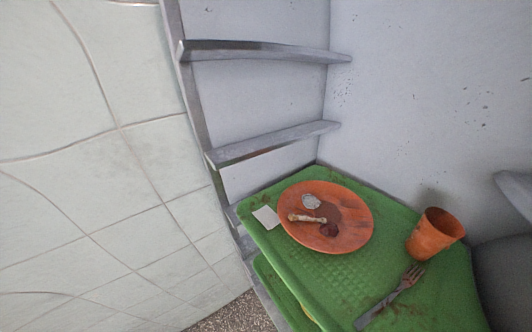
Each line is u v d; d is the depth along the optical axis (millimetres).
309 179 471
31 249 204
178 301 567
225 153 280
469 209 202
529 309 133
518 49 135
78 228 244
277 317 661
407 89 244
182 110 278
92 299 320
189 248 461
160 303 506
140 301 439
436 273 188
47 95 148
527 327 129
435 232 177
